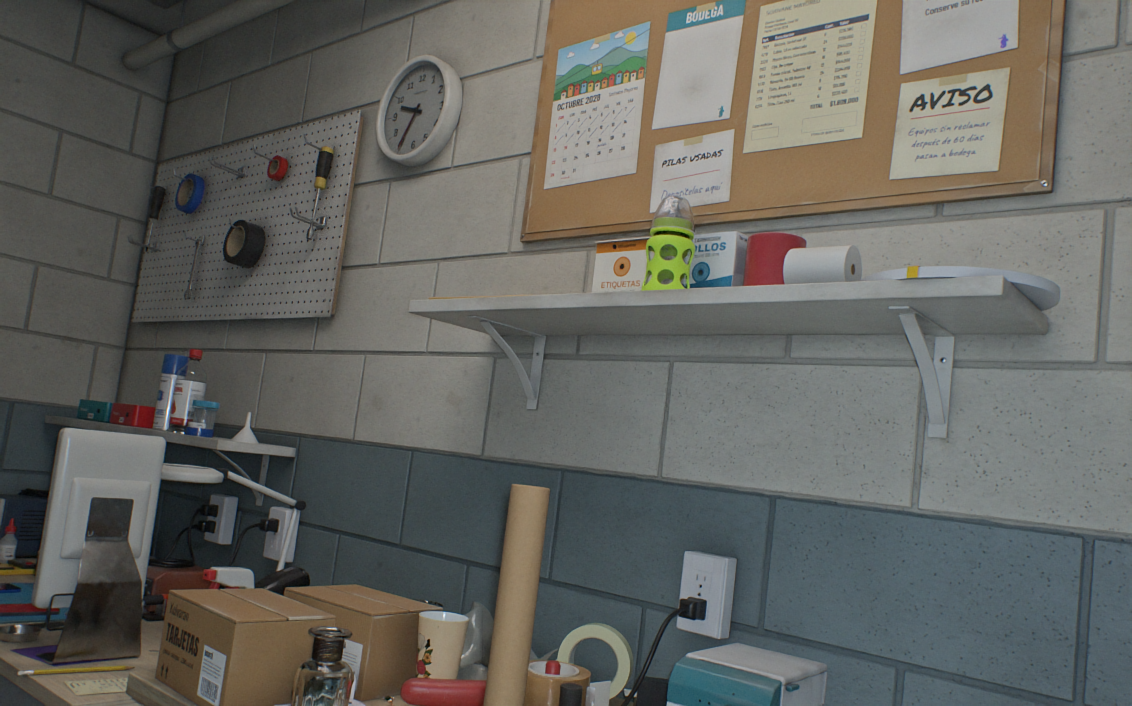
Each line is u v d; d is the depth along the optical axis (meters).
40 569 1.476
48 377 2.573
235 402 2.282
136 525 1.579
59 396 2.597
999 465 1.106
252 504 2.161
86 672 1.430
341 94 2.181
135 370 2.674
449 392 1.770
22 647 1.530
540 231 1.656
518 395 1.649
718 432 1.367
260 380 2.224
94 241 2.657
